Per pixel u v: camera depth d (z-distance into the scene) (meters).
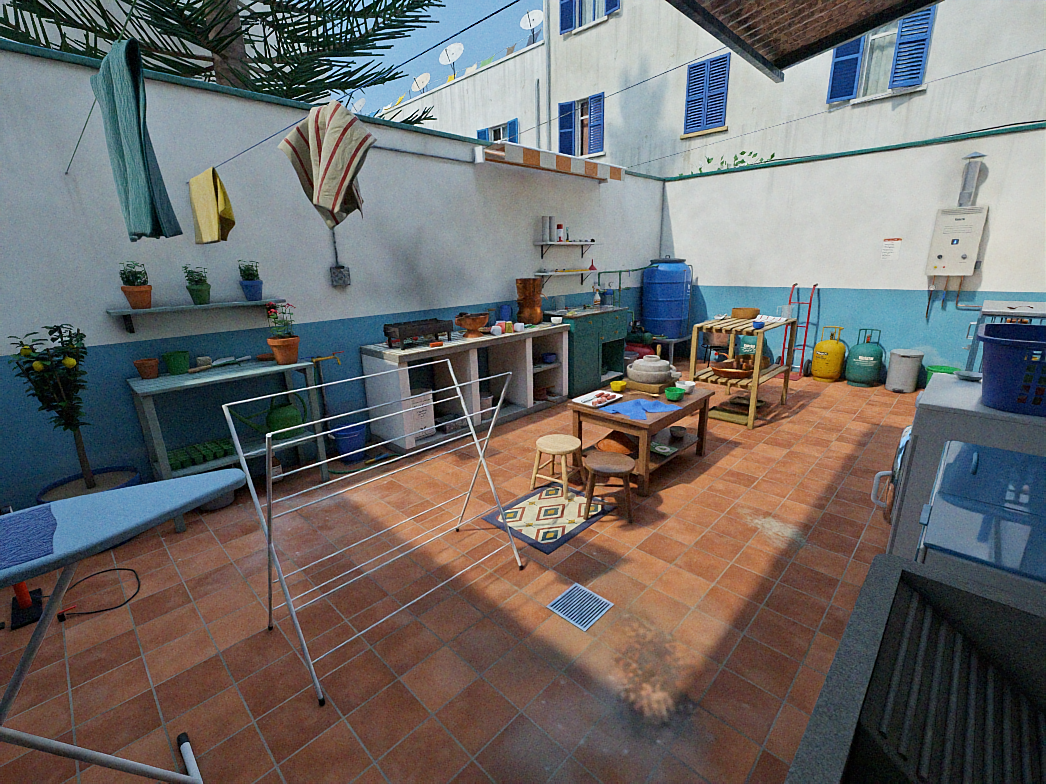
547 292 4.986
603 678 1.599
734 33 1.884
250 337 3.017
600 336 4.910
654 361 3.267
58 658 1.737
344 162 1.377
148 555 2.347
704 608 1.904
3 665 1.712
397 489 2.967
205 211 2.432
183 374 2.675
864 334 5.092
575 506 2.703
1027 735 0.707
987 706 0.718
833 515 2.553
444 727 1.444
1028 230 4.106
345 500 2.845
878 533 2.380
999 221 4.214
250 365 2.881
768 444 3.523
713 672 1.611
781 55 2.250
